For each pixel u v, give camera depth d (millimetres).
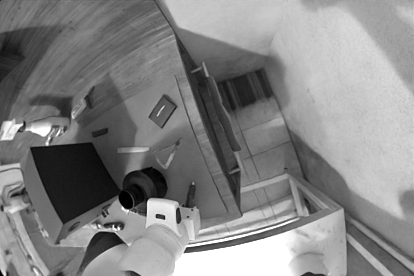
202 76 921
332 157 726
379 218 451
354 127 491
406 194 309
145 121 453
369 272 445
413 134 260
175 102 457
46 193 178
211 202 466
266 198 1327
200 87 1067
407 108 259
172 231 272
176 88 456
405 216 315
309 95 732
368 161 464
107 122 445
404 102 262
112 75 446
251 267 518
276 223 1223
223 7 464
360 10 261
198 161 463
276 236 520
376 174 436
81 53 296
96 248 181
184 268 506
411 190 289
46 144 398
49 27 138
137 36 394
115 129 447
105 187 391
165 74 458
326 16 381
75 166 316
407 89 242
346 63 408
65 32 192
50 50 192
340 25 351
